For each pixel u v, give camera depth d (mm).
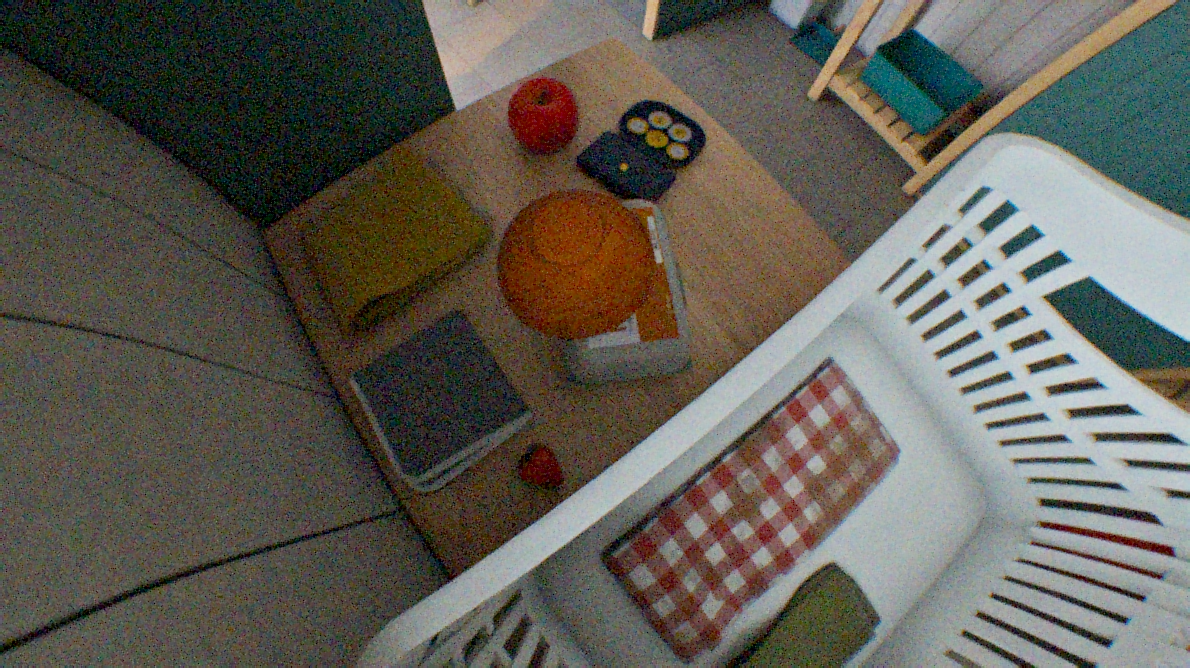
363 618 198
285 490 212
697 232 421
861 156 1554
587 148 431
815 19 1817
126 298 175
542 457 328
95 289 162
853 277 170
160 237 228
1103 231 201
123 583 110
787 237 424
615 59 490
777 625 302
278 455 227
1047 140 997
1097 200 197
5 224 149
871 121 1464
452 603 131
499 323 388
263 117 331
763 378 156
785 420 354
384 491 333
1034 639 1059
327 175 437
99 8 222
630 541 311
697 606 298
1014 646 246
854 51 1760
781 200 437
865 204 1484
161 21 236
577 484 350
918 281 1400
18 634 93
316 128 380
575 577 321
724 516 331
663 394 374
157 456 144
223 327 248
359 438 356
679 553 311
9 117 187
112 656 100
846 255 1415
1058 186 206
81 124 223
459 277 400
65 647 96
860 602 311
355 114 398
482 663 195
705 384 378
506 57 1633
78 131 217
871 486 339
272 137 353
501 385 363
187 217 274
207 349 218
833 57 1415
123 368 152
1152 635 226
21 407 116
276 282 384
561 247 274
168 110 273
